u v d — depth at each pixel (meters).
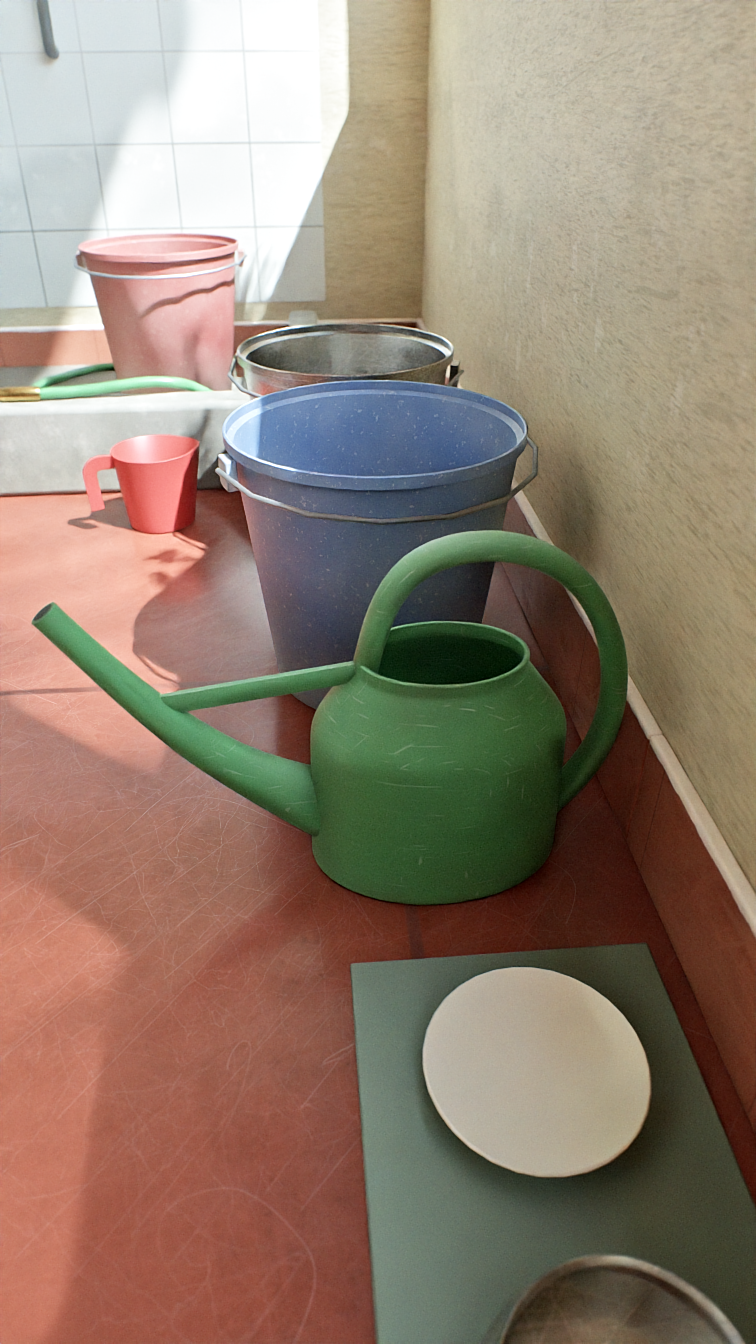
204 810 0.754
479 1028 0.563
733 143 0.508
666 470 0.632
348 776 0.610
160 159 1.670
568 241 0.833
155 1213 0.480
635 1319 0.428
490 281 1.184
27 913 0.658
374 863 0.645
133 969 0.616
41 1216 0.478
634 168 0.660
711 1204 0.479
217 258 1.466
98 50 1.563
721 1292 0.443
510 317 1.081
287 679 0.607
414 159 1.708
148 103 1.616
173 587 1.093
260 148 1.674
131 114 1.624
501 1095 0.529
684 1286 0.409
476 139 1.227
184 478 1.195
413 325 1.877
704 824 0.576
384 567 0.737
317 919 0.654
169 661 0.951
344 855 0.655
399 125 1.673
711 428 0.558
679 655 0.625
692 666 0.604
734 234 0.514
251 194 1.718
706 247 0.550
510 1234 0.467
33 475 1.319
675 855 0.618
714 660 0.570
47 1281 0.451
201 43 1.571
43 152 1.646
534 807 0.639
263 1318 0.437
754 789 0.524
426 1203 0.481
